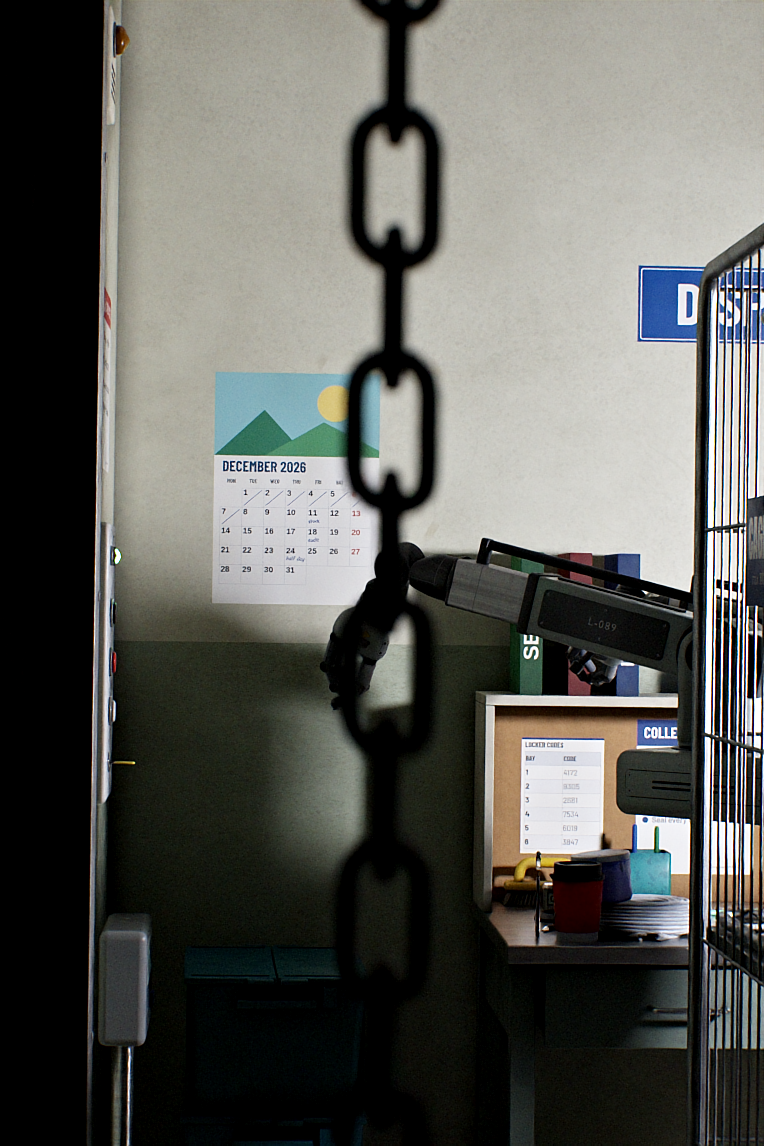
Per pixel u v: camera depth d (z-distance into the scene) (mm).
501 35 4710
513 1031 4083
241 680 4674
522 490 4705
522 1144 4082
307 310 4687
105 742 3096
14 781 2863
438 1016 4688
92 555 2874
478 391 4702
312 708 4681
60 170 2876
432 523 4695
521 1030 4084
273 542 4678
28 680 2865
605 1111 4702
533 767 4671
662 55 4726
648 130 4723
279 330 4684
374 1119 476
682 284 4722
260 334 4682
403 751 481
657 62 4725
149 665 4665
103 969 3454
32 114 2871
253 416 4678
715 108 4730
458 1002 4690
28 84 2871
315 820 4679
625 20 4723
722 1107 2994
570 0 4717
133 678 4664
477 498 4700
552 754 4673
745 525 2905
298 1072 4216
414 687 483
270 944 4673
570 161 4715
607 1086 4703
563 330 4711
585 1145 4700
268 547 4677
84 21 2955
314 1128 4204
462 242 4703
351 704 481
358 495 481
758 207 4733
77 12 2955
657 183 4723
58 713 2870
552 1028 4072
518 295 4707
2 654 2863
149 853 4662
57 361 2874
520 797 4669
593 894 4098
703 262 4726
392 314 475
